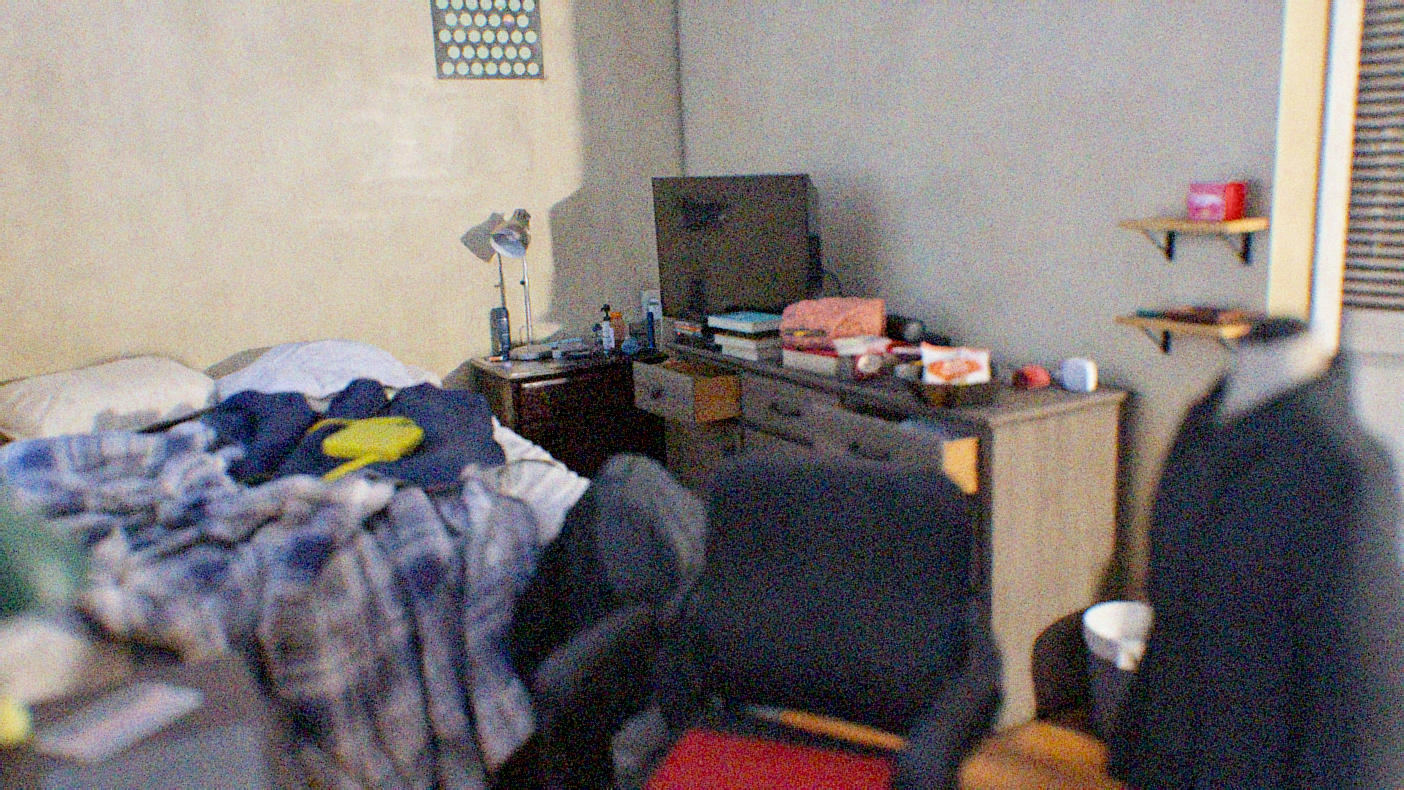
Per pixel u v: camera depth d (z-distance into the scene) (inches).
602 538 85.94
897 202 141.41
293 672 84.54
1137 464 115.10
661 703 85.50
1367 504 47.50
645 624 74.04
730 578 77.05
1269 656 51.11
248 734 51.41
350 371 145.10
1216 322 99.62
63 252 144.00
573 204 177.53
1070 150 116.90
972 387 106.27
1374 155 101.77
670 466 193.81
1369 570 47.50
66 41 140.72
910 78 136.21
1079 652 116.10
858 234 149.01
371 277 163.64
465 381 173.14
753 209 144.29
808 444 132.10
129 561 86.54
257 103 152.55
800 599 75.00
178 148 148.66
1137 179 110.33
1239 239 101.88
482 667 90.98
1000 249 127.32
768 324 138.39
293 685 84.35
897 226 142.04
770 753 71.15
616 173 180.40
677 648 85.56
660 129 183.08
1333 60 98.20
